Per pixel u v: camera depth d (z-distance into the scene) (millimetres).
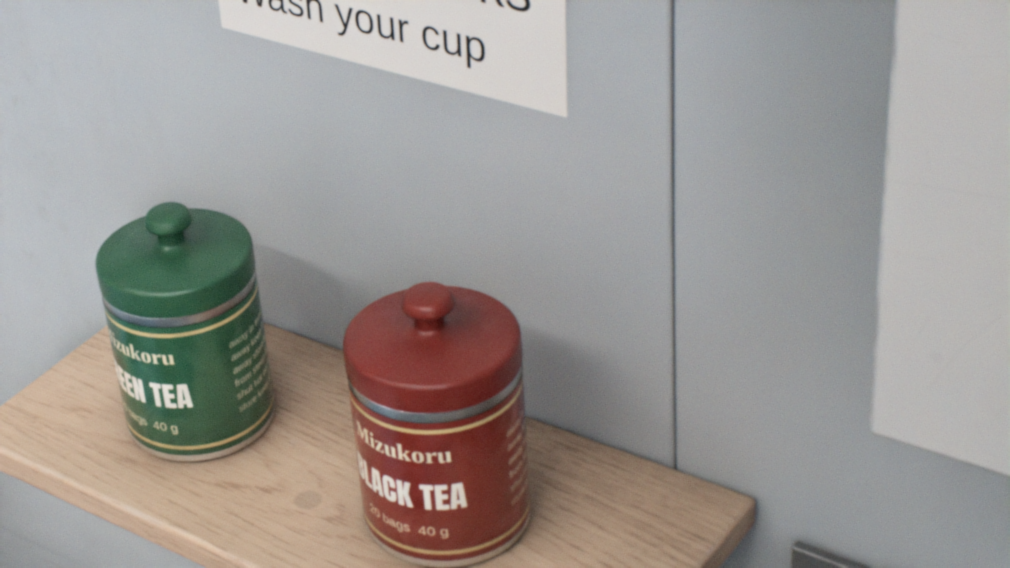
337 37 958
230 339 974
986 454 643
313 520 954
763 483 920
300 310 1087
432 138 952
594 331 944
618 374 948
